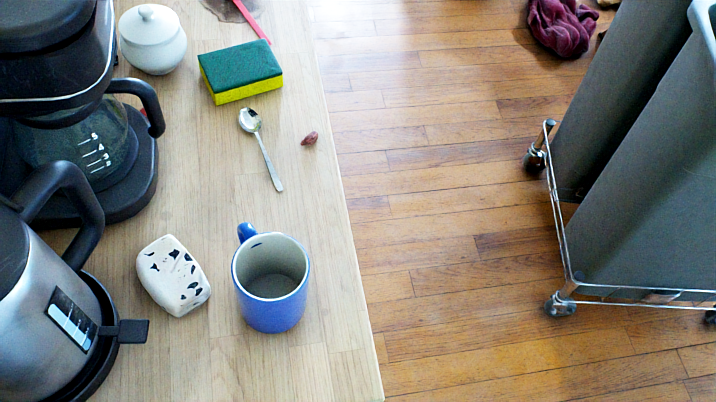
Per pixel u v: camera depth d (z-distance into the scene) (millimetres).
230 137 828
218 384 656
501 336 1651
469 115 2055
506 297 1714
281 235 651
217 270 724
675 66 1163
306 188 799
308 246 755
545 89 2158
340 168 1882
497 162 1963
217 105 853
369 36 2200
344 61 2121
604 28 2367
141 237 736
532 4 2312
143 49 816
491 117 2061
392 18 2263
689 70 1107
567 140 1671
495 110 2080
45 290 526
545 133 1759
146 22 817
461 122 2035
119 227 740
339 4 2271
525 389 1582
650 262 1434
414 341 1617
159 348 669
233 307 703
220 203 773
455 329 1647
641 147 1266
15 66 508
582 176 1645
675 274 1483
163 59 832
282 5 975
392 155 1931
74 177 569
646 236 1335
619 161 1365
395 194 1854
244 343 682
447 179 1906
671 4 1189
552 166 1698
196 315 693
